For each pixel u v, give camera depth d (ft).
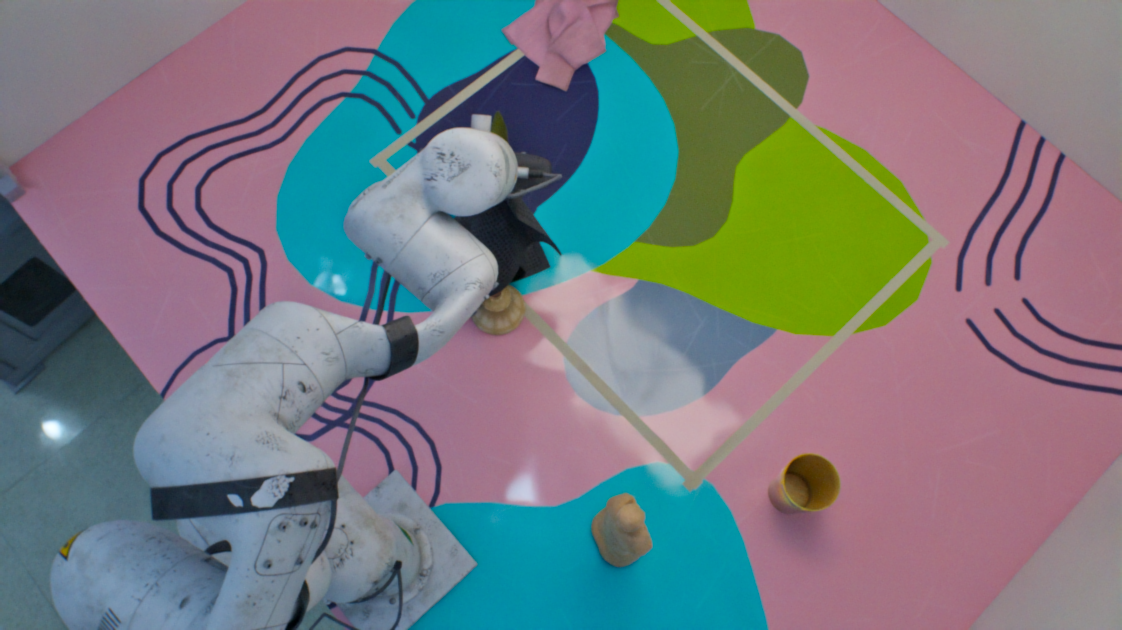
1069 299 4.297
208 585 1.974
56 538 6.801
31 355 7.002
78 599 1.986
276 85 4.657
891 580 3.869
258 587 1.883
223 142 4.546
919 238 4.396
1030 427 4.092
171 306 4.258
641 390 4.139
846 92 4.664
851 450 4.053
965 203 4.460
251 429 1.954
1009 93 4.568
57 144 4.539
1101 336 4.237
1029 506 3.975
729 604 3.834
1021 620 3.449
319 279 4.307
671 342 4.215
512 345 4.205
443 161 2.385
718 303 4.279
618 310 4.265
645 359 4.187
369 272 4.320
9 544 6.786
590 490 3.989
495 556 3.894
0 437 7.051
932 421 4.099
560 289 4.298
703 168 4.514
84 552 2.010
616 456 4.039
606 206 4.441
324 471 1.945
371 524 2.961
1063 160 4.544
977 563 3.894
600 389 4.138
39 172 4.487
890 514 3.961
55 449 7.023
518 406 4.111
